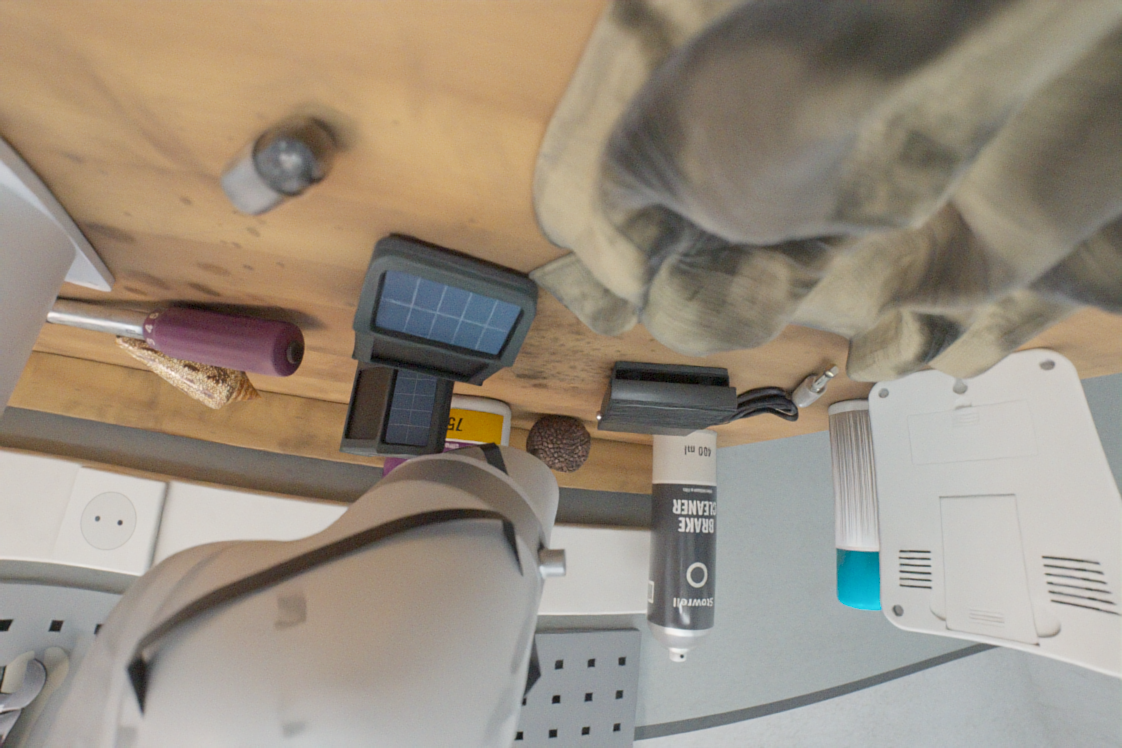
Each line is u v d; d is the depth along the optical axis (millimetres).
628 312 128
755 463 574
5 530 270
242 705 59
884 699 540
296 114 82
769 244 104
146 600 85
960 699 589
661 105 53
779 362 202
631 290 98
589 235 96
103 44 63
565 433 357
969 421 166
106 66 67
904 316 121
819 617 541
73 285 175
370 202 111
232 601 79
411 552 95
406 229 122
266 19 61
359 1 59
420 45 67
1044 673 649
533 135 86
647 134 59
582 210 95
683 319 126
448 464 145
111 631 80
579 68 68
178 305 188
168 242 134
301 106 79
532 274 139
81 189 104
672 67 50
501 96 77
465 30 64
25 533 274
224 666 64
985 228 58
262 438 384
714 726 456
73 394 334
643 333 183
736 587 515
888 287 101
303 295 173
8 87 72
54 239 113
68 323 186
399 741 61
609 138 65
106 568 281
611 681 424
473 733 72
